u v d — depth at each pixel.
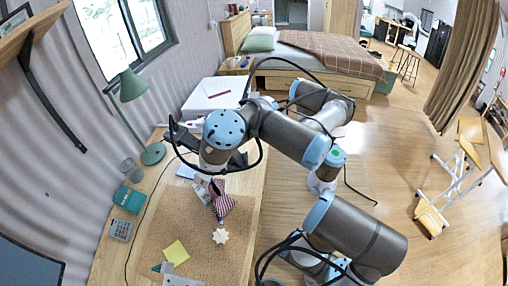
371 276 0.178
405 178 1.327
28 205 0.247
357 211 0.217
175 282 0.261
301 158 0.263
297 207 0.661
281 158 0.815
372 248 0.181
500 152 0.377
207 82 1.191
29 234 0.222
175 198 0.649
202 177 0.370
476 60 0.542
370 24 4.555
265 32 2.327
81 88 0.457
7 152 0.173
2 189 0.145
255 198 0.630
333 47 2.024
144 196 0.646
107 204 0.629
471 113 1.863
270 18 3.655
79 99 0.458
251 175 0.692
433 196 1.133
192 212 0.609
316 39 2.270
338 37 2.406
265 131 0.294
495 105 1.184
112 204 0.666
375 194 1.292
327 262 0.222
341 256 0.516
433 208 1.001
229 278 0.457
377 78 1.762
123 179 0.741
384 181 1.352
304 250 0.242
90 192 0.538
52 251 0.299
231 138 0.252
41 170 0.315
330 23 3.074
